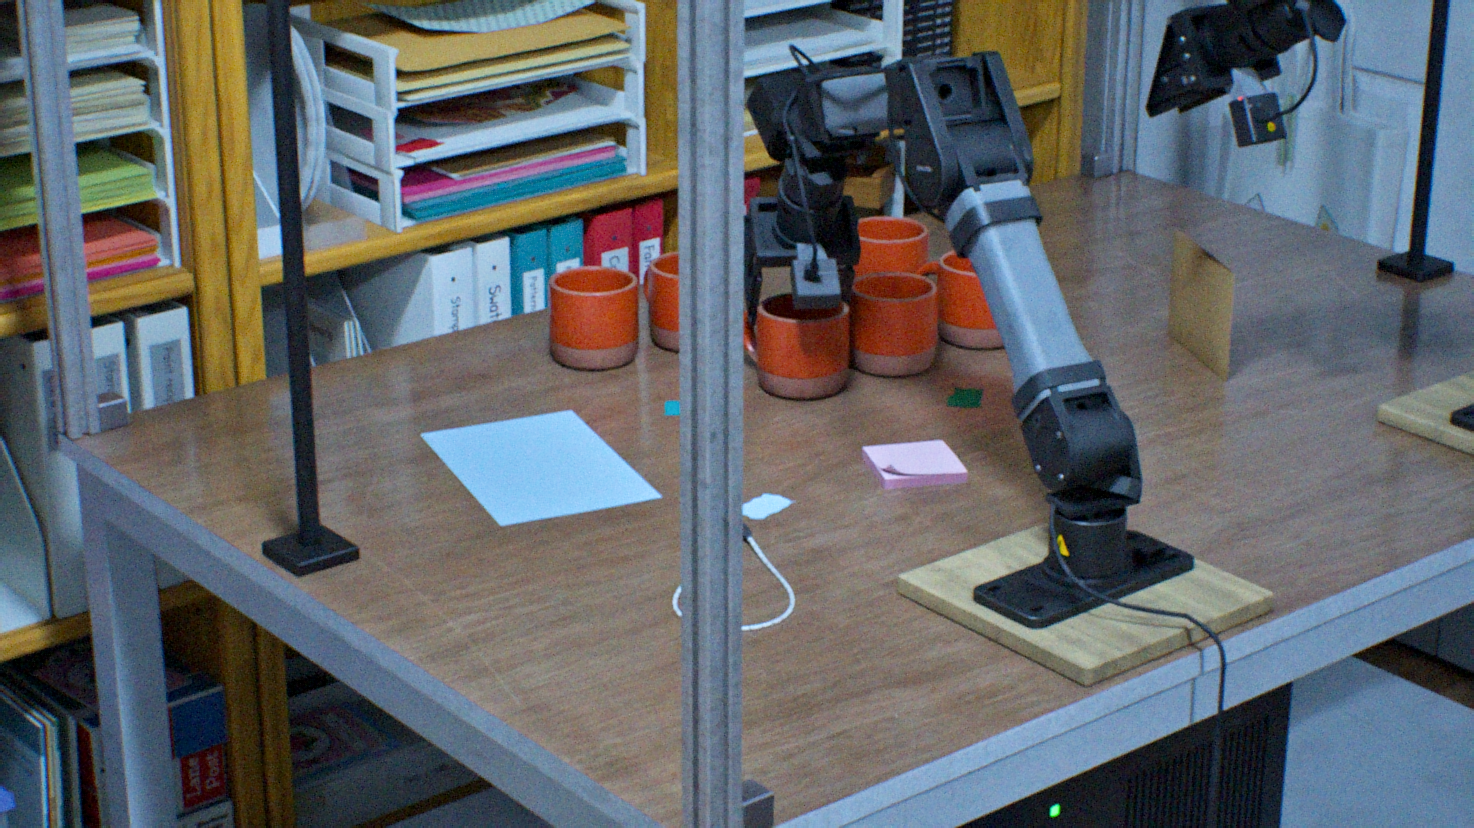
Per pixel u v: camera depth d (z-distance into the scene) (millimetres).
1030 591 2161
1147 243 3079
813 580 2243
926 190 2250
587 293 2659
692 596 1783
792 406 2607
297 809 3075
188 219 2698
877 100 2341
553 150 3017
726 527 1764
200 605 2885
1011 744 2009
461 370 2695
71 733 2799
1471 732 3058
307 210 2944
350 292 3052
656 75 3114
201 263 2702
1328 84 3635
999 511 2376
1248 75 2437
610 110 3045
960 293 2730
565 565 2269
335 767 3097
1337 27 2370
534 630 2155
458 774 3216
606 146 3056
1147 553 2209
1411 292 2924
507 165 2967
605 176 3044
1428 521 2359
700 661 1790
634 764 1953
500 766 2052
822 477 2445
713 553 1758
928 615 2182
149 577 2582
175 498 2396
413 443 2517
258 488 2418
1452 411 2527
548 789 2004
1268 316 2851
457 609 2190
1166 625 2128
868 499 2399
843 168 2506
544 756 1977
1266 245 3074
